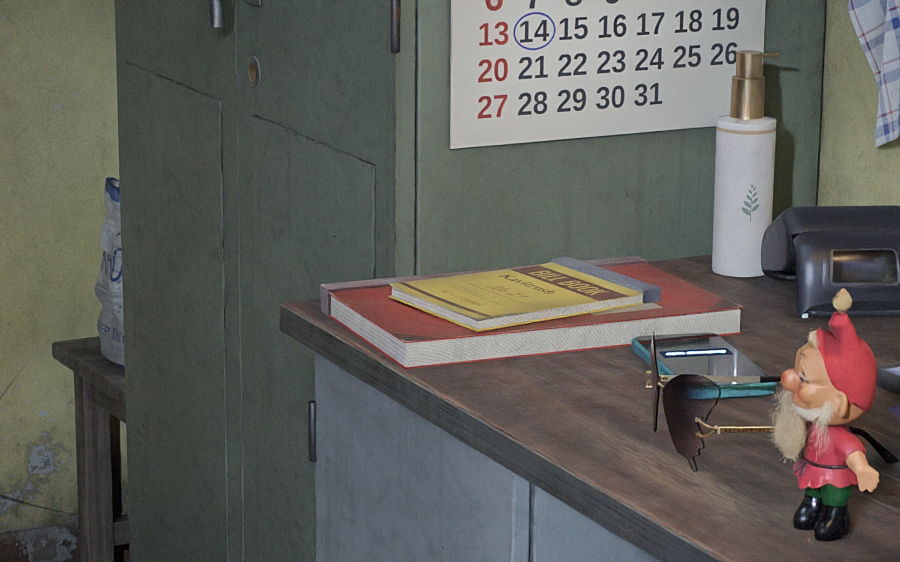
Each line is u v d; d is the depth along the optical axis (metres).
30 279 3.385
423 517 2.029
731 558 1.567
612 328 2.053
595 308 2.074
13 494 3.449
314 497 2.504
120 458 3.510
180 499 2.877
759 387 1.912
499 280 2.140
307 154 2.423
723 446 1.794
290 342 2.517
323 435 2.202
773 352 2.044
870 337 2.092
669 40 2.342
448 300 2.068
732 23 2.369
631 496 1.684
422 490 2.025
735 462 1.758
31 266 3.382
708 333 2.056
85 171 3.384
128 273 2.966
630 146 2.356
